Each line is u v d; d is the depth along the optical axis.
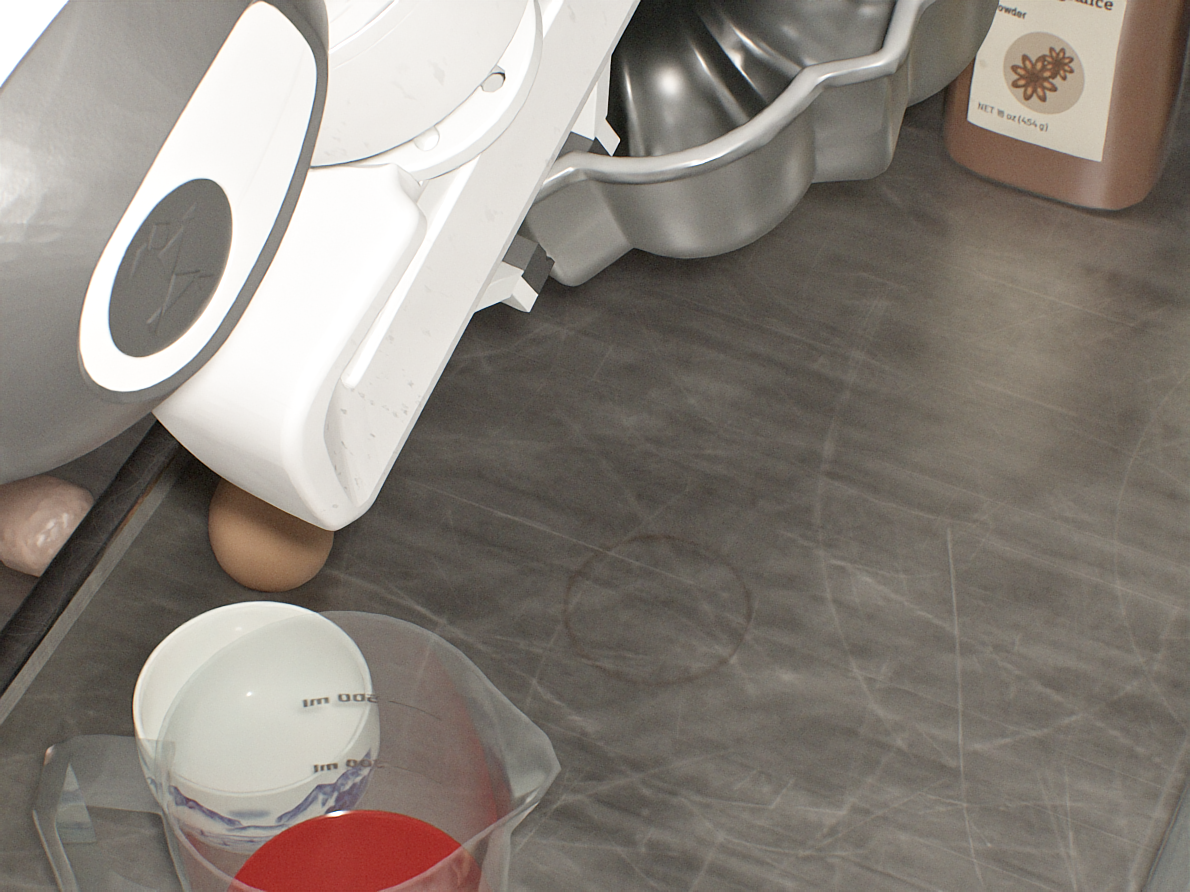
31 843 0.960
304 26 0.493
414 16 0.553
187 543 1.041
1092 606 1.017
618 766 0.977
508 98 0.626
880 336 1.101
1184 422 1.071
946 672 1.000
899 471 1.058
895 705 0.991
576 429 1.073
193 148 0.473
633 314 1.110
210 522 1.004
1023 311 1.108
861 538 1.038
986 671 1.000
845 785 0.971
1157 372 1.088
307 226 0.622
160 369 0.494
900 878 0.947
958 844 0.955
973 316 1.107
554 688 0.998
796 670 1.002
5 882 0.950
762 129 0.703
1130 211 1.142
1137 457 1.061
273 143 0.496
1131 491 1.051
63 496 1.012
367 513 1.049
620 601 1.022
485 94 0.627
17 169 0.453
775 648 1.008
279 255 0.622
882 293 1.115
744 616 1.017
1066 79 1.095
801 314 1.109
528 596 1.024
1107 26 1.068
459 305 0.674
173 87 0.463
